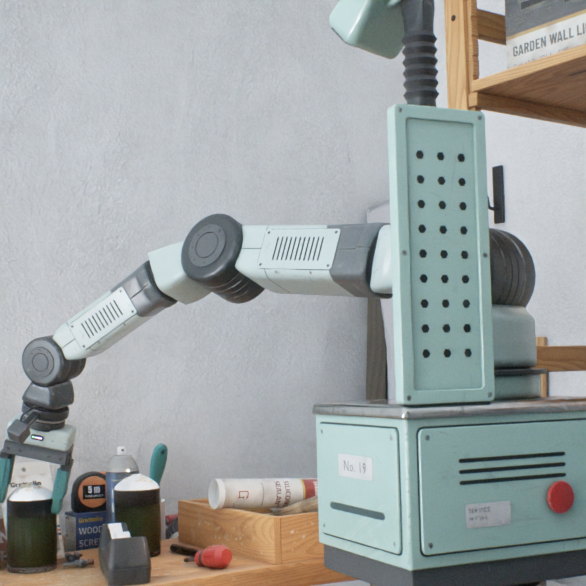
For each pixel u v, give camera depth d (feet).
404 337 3.360
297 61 7.526
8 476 5.112
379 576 3.527
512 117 7.523
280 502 5.697
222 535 5.573
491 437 3.479
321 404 3.889
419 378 3.384
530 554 3.526
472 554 3.428
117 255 6.592
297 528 5.262
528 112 5.692
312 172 7.529
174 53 6.927
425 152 3.454
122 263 6.610
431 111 3.463
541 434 3.567
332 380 7.505
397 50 3.727
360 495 3.603
